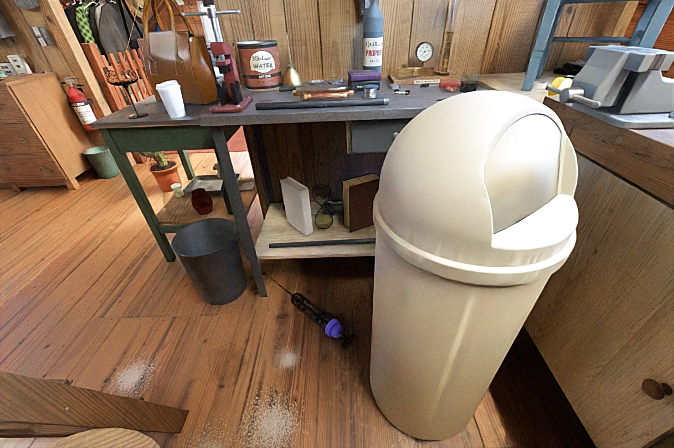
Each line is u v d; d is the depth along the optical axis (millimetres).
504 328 563
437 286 519
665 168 498
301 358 1155
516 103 444
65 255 1732
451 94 1001
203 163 2756
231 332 1263
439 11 1149
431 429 839
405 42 1210
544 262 465
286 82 1197
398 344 688
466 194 422
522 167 471
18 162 2246
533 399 1002
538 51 929
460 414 791
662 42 1057
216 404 1029
